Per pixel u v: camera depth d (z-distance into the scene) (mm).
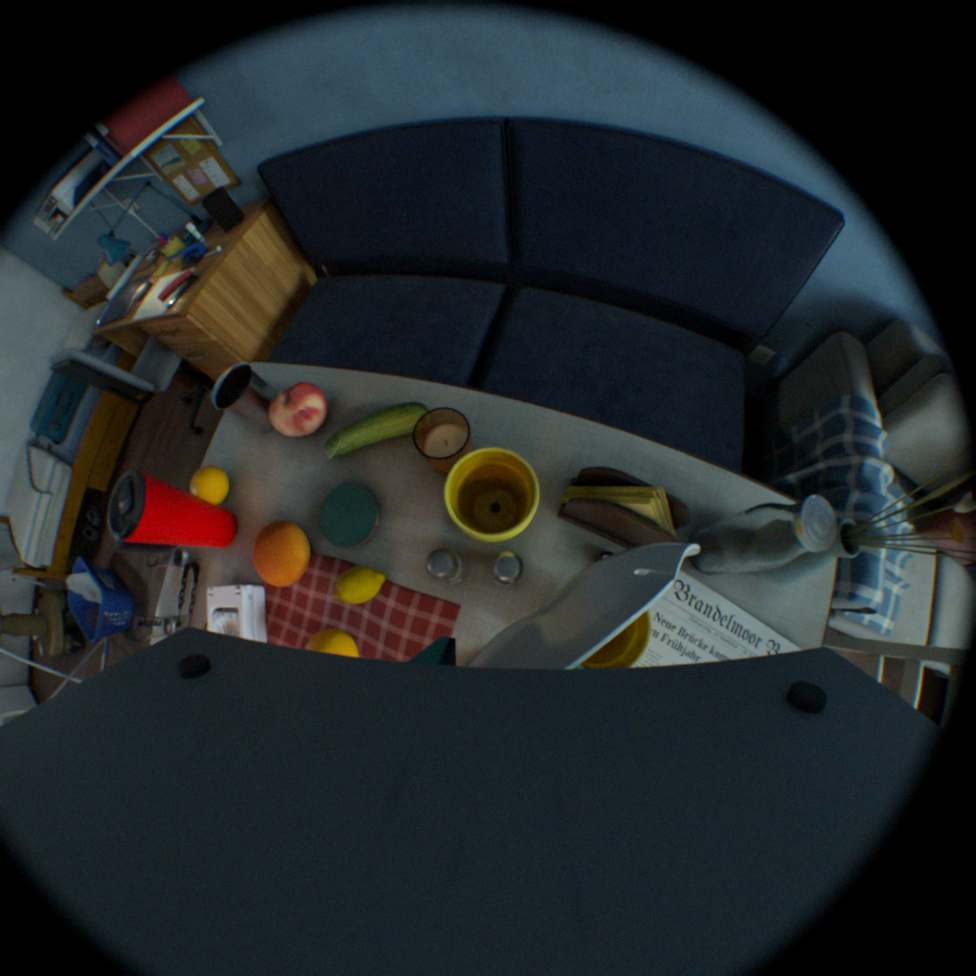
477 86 374
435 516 471
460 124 446
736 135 256
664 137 333
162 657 51
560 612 114
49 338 1490
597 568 129
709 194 379
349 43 272
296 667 52
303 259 1094
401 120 499
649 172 403
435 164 556
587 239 637
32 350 1387
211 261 774
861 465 428
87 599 1520
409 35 255
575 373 781
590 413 759
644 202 475
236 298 919
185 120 418
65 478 1408
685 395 708
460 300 880
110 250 648
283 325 1177
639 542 378
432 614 451
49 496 1301
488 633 433
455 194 632
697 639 366
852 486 455
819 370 575
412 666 53
